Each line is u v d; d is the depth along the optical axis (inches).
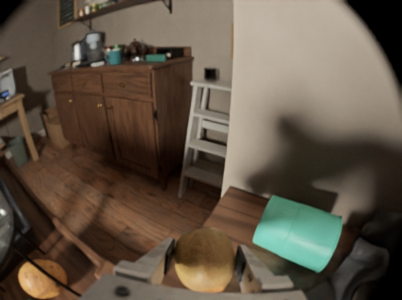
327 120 8.56
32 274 7.74
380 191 7.93
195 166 58.15
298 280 7.93
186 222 51.05
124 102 47.59
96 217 51.87
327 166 9.67
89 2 53.76
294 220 8.01
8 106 56.02
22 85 73.34
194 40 47.38
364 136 7.55
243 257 5.44
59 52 77.95
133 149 55.07
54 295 8.31
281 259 9.11
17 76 68.63
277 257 9.27
